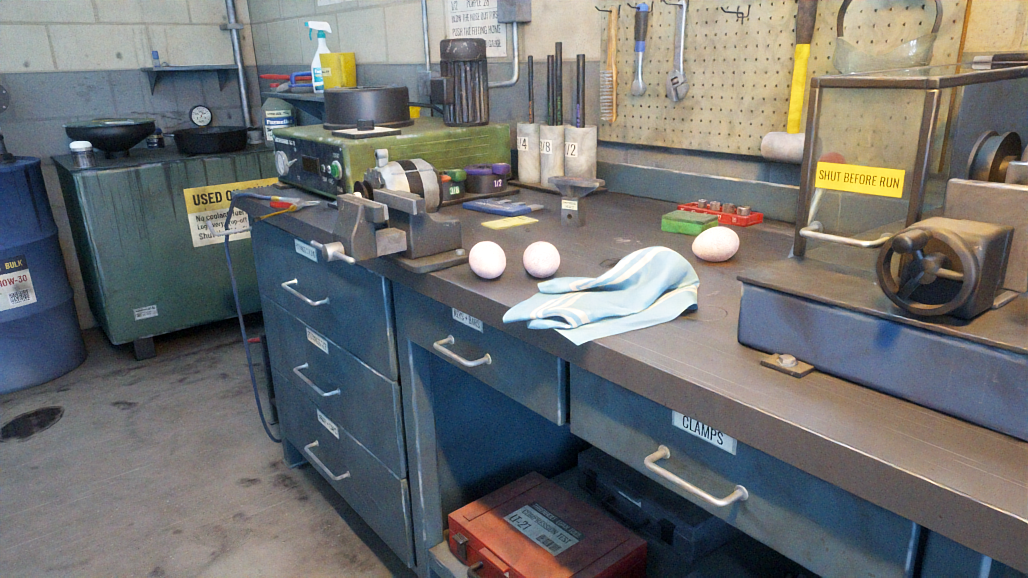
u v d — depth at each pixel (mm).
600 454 1719
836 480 667
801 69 1328
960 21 1142
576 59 1724
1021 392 640
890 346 724
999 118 1062
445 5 2286
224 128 3439
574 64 1881
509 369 1112
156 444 2463
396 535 1648
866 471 641
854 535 690
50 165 3316
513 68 2022
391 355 1465
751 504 783
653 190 1723
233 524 2024
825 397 740
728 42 1476
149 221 3032
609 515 1651
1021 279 737
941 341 684
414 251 1233
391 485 1607
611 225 1488
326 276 1646
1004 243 694
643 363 838
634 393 894
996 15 1124
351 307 1568
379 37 2667
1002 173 957
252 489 2184
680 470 859
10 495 2206
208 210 3166
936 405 701
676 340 895
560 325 937
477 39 1860
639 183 1754
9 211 2776
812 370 794
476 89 1892
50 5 3180
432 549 1559
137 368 3082
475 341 1176
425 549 1563
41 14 3168
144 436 2519
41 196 2930
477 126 1913
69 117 3318
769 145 1386
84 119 3353
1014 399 645
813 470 685
